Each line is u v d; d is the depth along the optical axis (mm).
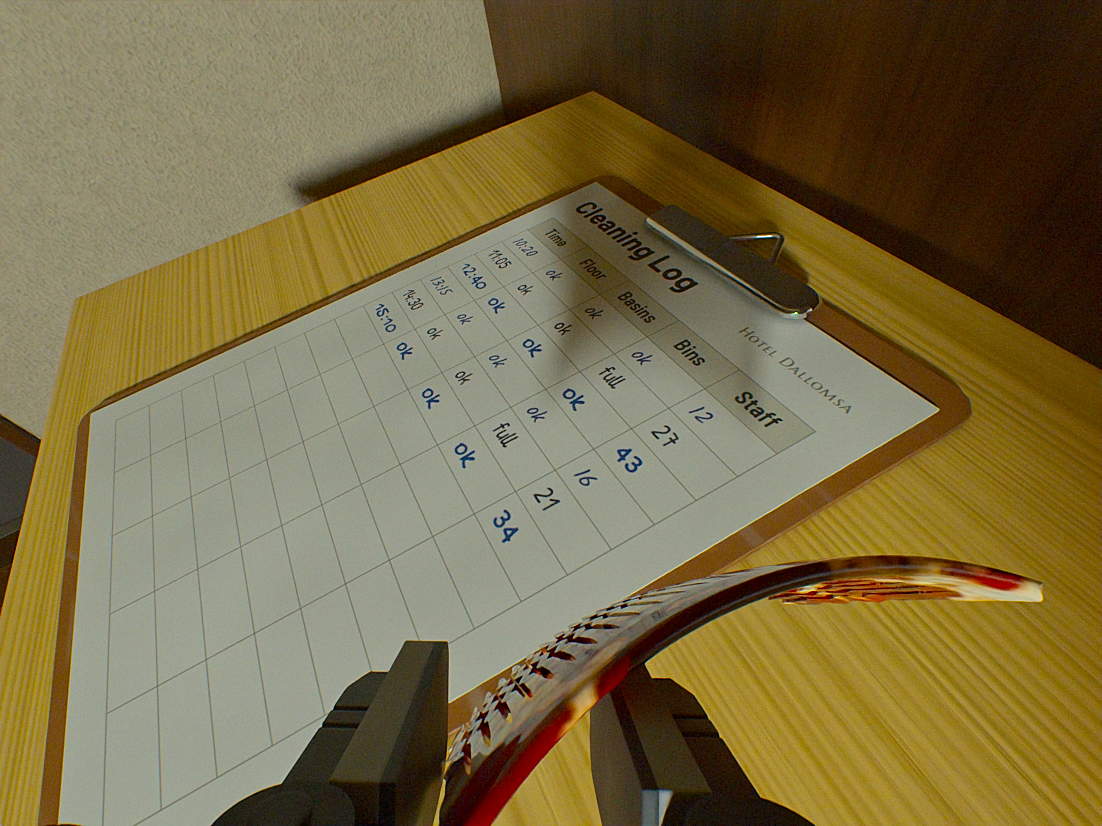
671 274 239
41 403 739
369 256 307
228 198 654
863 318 208
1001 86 205
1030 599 78
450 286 267
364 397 229
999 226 227
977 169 225
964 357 188
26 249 607
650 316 225
